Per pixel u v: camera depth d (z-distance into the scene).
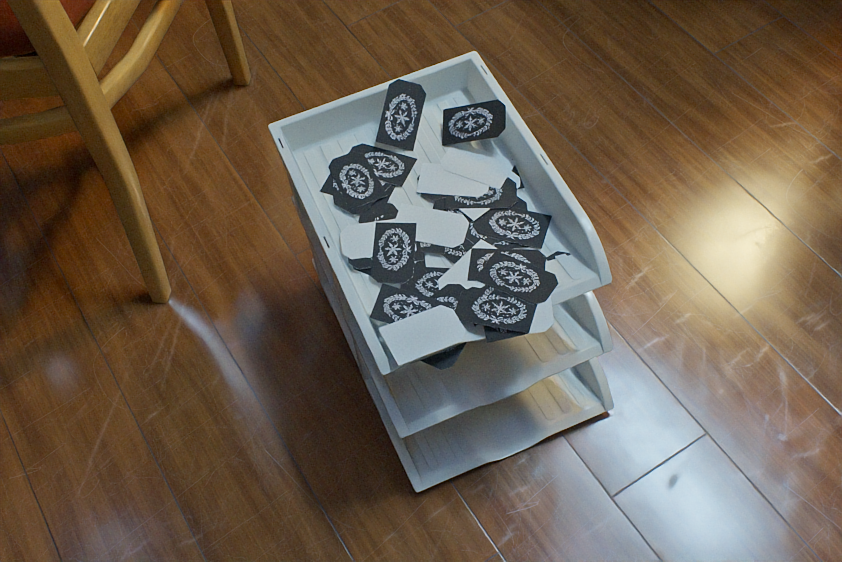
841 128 1.439
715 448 1.177
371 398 1.253
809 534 1.110
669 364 1.245
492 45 1.598
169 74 1.622
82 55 1.069
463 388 1.108
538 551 1.125
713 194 1.391
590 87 1.527
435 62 1.586
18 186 1.510
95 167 1.519
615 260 1.341
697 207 1.380
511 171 1.148
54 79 1.065
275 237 1.412
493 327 1.018
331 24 1.658
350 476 1.196
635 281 1.320
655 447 1.184
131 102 1.593
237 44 1.511
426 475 1.167
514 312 1.019
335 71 1.594
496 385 1.120
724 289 1.301
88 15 1.103
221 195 1.465
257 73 1.606
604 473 1.171
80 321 1.358
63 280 1.400
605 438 1.196
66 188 1.499
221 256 1.401
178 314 1.351
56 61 1.040
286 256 1.392
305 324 1.325
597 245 1.038
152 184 1.489
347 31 1.645
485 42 1.603
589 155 1.450
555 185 1.078
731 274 1.313
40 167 1.528
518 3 1.649
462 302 1.039
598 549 1.120
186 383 1.288
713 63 1.534
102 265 1.410
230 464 1.218
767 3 1.600
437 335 1.009
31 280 1.405
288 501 1.184
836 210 1.358
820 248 1.325
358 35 1.638
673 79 1.522
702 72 1.525
